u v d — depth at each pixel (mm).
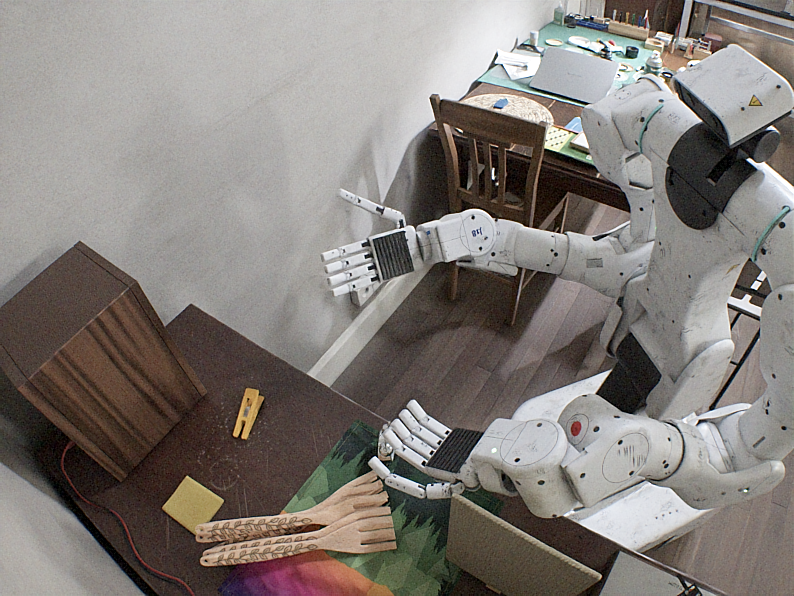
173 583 707
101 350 710
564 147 1578
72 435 708
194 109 1007
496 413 1821
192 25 912
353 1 1263
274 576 716
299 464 847
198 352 1031
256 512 792
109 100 835
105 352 718
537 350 1991
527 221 1687
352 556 732
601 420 542
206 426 910
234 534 723
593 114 737
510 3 2039
